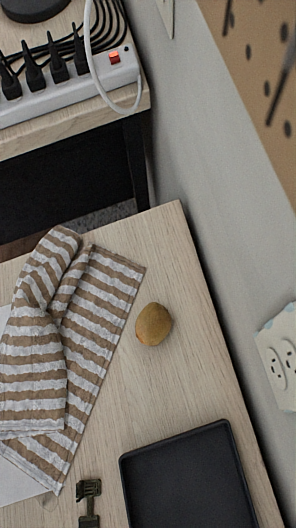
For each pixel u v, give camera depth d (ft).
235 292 1.200
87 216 3.875
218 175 1.067
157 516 1.201
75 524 1.230
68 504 1.255
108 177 2.593
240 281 1.108
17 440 1.336
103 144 2.277
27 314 1.326
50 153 2.192
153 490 1.230
